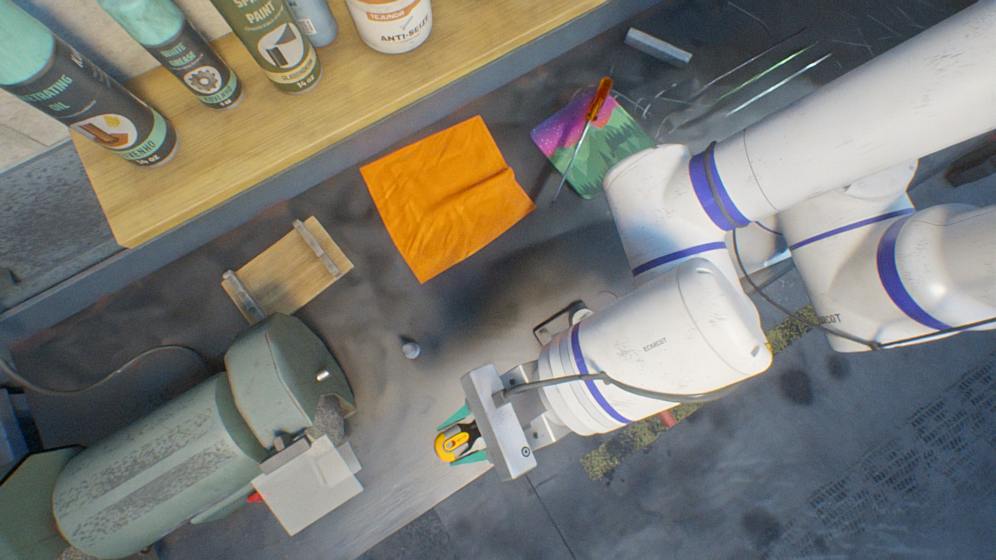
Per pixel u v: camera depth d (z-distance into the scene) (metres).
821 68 0.971
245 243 0.864
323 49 0.539
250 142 0.510
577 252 0.868
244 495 0.709
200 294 0.840
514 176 0.904
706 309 0.301
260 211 0.866
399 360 0.816
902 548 1.566
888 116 0.310
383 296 0.843
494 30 0.548
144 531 0.557
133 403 0.794
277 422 0.534
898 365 1.713
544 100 0.945
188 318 0.830
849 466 1.626
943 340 1.737
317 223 0.866
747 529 1.574
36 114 0.508
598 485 1.602
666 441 1.639
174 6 0.411
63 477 0.552
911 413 1.672
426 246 0.866
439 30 0.547
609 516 1.579
